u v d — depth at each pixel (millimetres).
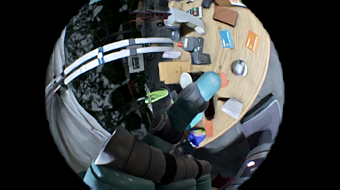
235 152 482
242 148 373
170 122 71
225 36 144
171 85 562
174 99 425
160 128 65
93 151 439
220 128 291
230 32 112
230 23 77
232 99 207
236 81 182
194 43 268
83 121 436
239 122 562
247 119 336
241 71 125
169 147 65
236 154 440
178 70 392
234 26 75
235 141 565
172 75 390
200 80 77
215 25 149
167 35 1566
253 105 355
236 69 132
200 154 1537
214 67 267
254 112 276
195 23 178
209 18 145
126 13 10302
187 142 459
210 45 235
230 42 139
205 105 76
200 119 430
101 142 738
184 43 324
